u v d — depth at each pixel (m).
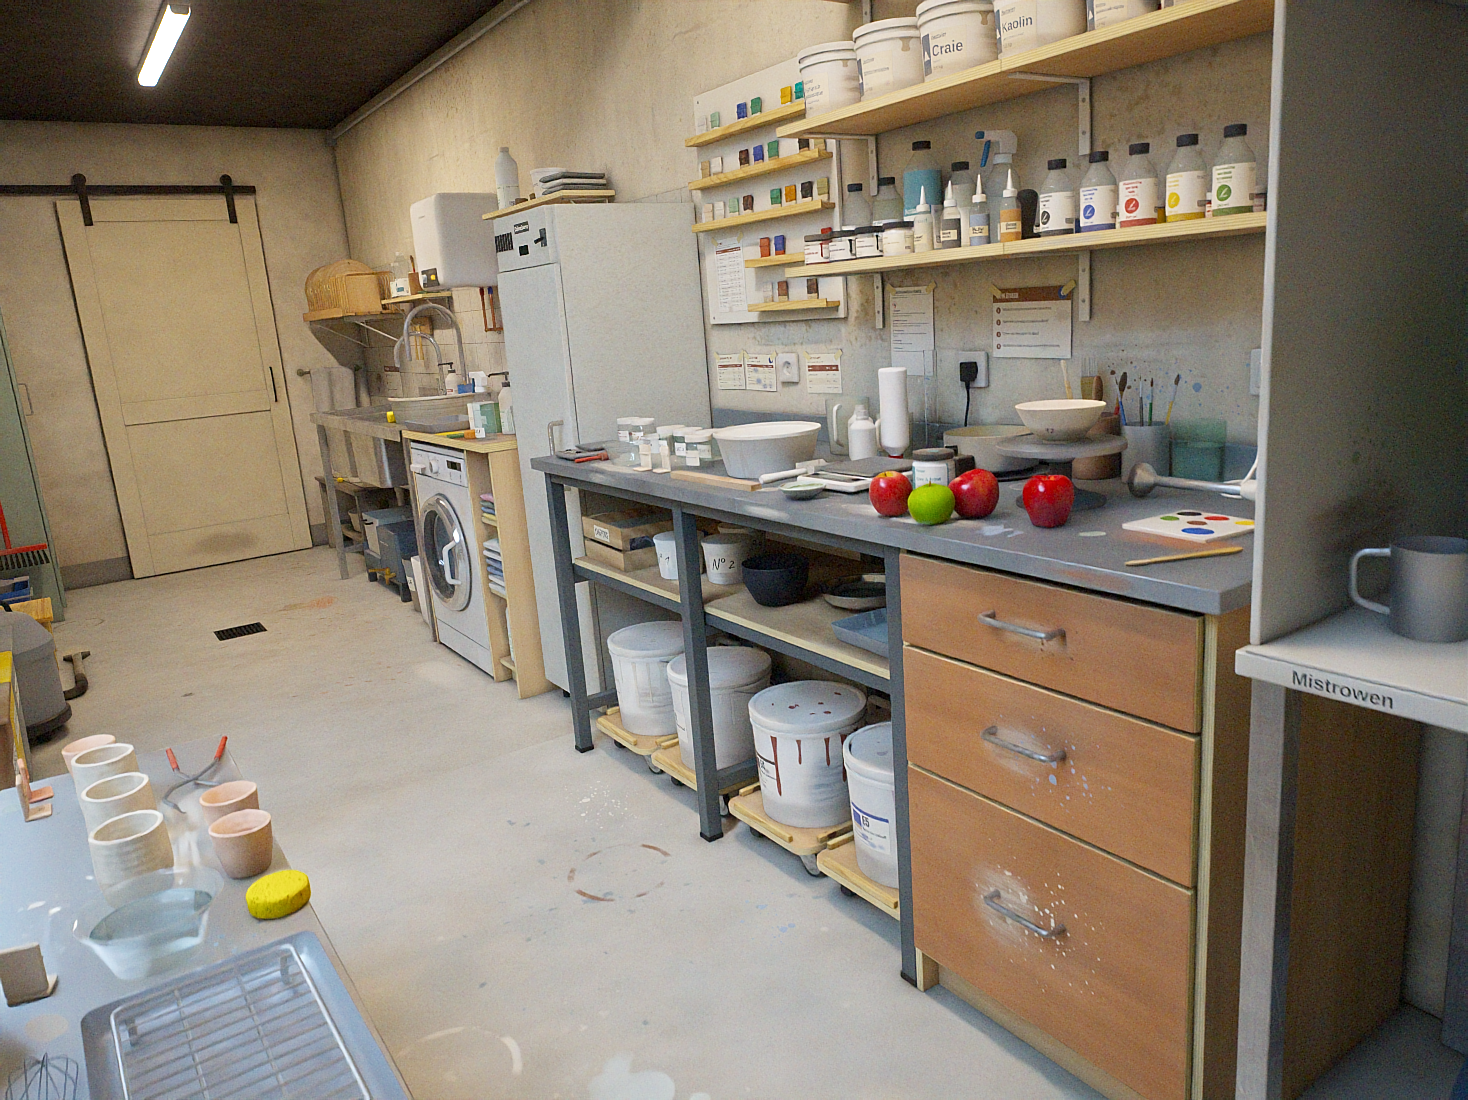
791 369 2.938
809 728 2.304
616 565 2.844
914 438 2.556
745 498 2.095
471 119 4.483
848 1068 1.767
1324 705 1.494
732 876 2.390
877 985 1.975
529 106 4.001
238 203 5.976
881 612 2.190
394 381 6.089
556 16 3.694
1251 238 1.798
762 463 2.300
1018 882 1.654
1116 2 1.732
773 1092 1.726
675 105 3.179
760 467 2.305
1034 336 2.215
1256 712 1.212
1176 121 1.871
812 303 2.709
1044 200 1.883
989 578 1.584
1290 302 1.138
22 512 4.993
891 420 2.356
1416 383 1.333
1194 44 1.768
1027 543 1.559
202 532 6.117
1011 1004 1.721
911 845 1.863
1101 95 1.984
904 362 2.556
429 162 4.992
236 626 4.825
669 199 3.286
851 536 1.822
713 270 3.142
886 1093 1.706
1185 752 1.353
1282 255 1.115
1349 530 1.288
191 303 5.925
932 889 1.837
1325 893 1.584
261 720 3.600
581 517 3.119
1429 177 1.274
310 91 5.254
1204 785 1.359
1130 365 2.042
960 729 1.700
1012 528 1.663
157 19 3.908
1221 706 1.335
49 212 5.533
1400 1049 1.717
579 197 3.540
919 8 2.045
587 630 3.235
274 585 5.576
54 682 3.553
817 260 2.444
